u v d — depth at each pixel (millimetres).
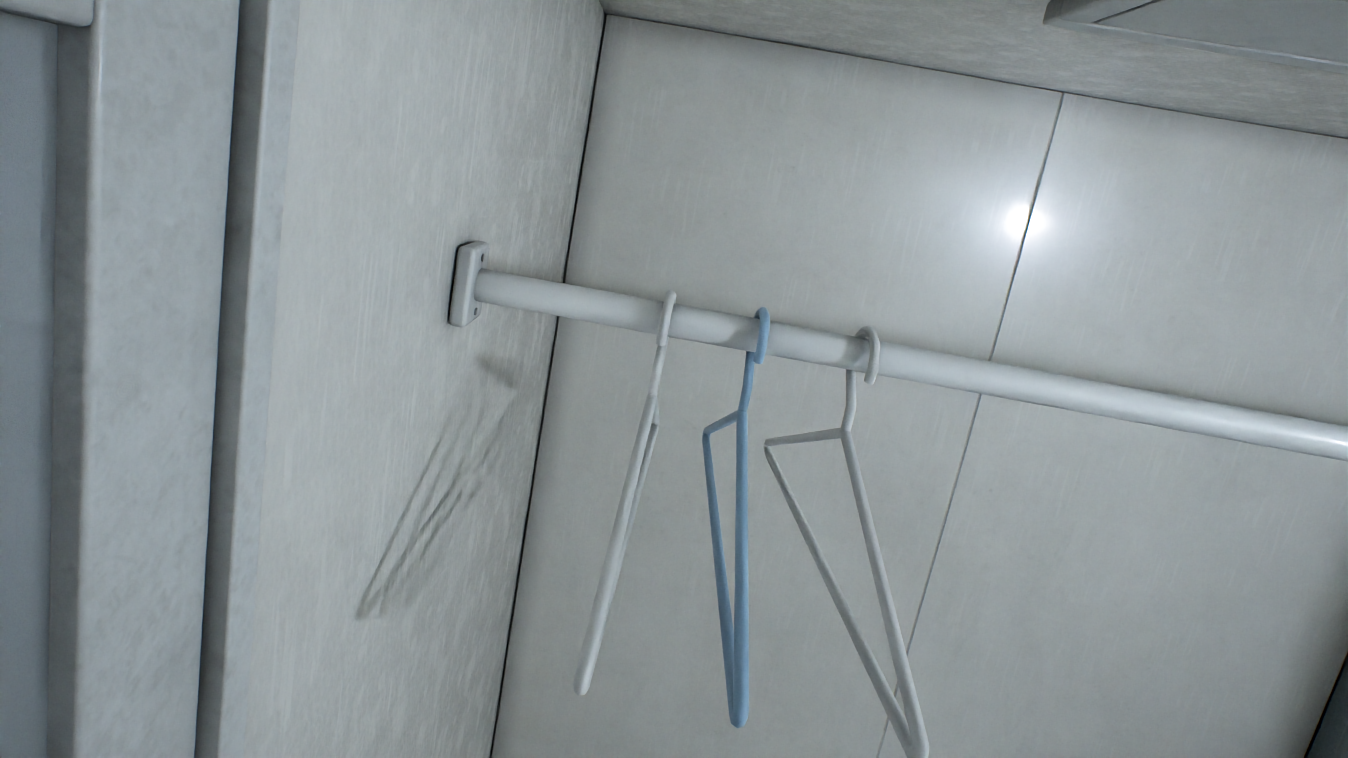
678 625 1275
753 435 1200
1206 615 1202
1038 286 1123
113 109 189
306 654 376
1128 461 1164
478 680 1023
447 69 434
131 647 237
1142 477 1167
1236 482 1157
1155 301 1114
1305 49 609
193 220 230
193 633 273
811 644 1264
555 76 785
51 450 203
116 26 185
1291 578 1180
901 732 383
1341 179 1063
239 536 278
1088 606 1214
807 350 527
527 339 921
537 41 665
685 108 1112
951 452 1182
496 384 768
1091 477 1173
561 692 1318
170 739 270
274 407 296
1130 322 1123
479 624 941
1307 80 781
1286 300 1100
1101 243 1104
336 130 307
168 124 211
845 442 536
